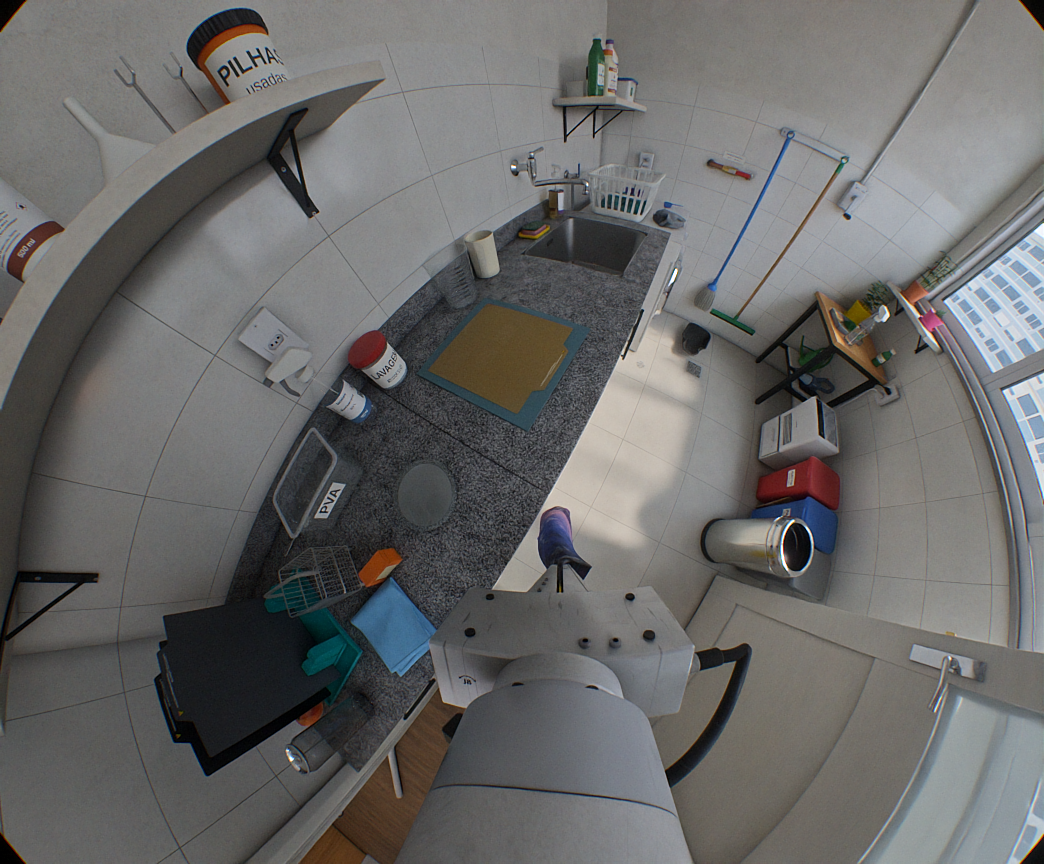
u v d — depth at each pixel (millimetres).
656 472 1175
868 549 352
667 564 985
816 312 770
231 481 283
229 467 275
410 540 369
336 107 102
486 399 450
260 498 356
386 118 197
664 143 614
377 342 403
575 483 1219
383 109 180
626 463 1219
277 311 272
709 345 1440
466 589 328
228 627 167
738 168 518
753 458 1095
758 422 1169
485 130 356
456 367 491
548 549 306
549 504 1196
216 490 254
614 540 1079
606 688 57
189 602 183
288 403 368
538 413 425
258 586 347
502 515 369
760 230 695
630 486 1170
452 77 197
